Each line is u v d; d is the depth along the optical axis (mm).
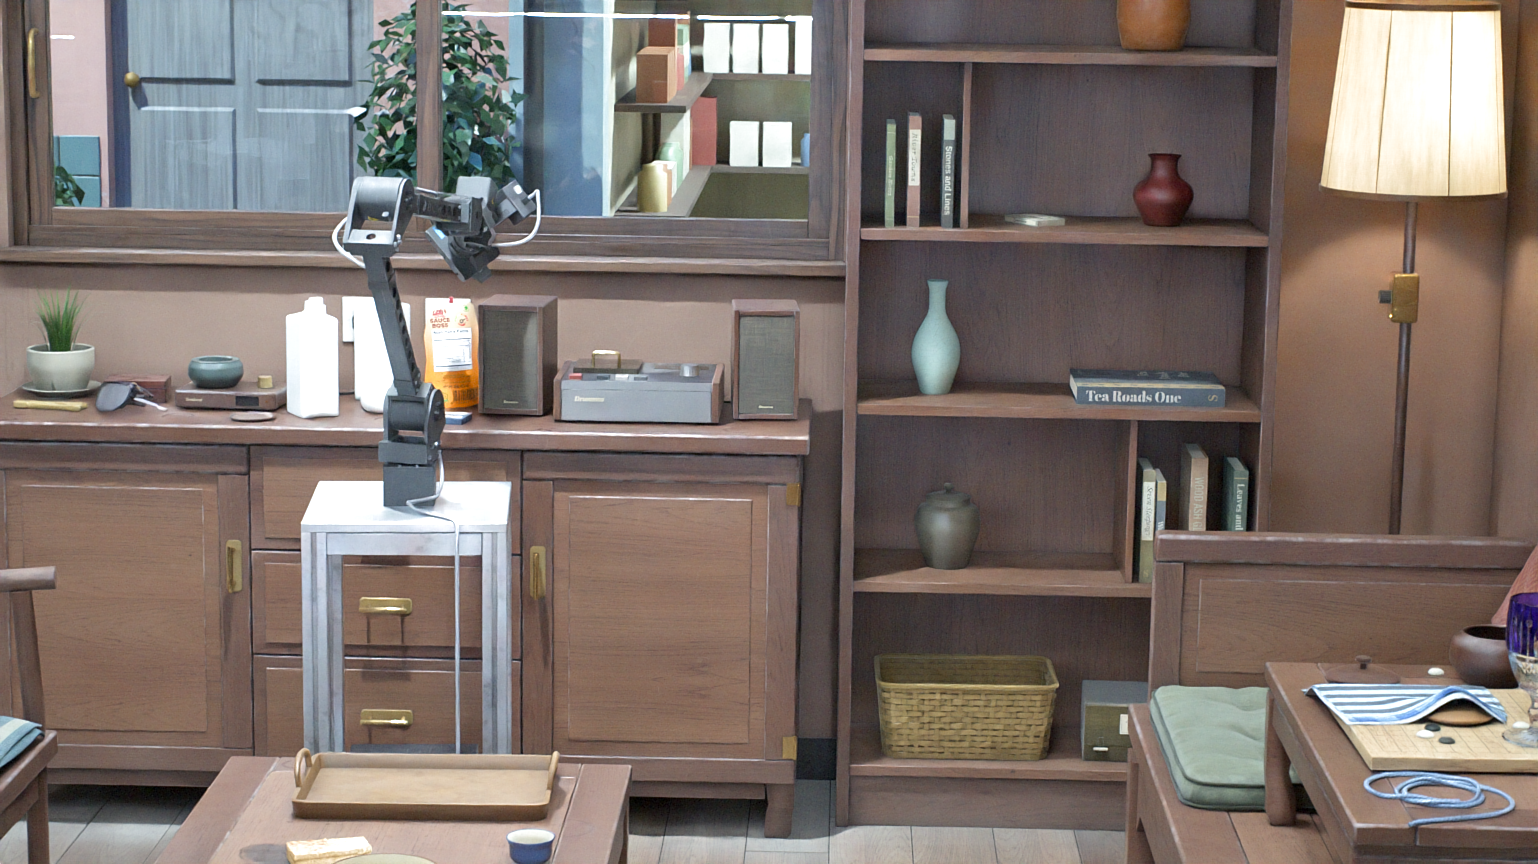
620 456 5234
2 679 5339
